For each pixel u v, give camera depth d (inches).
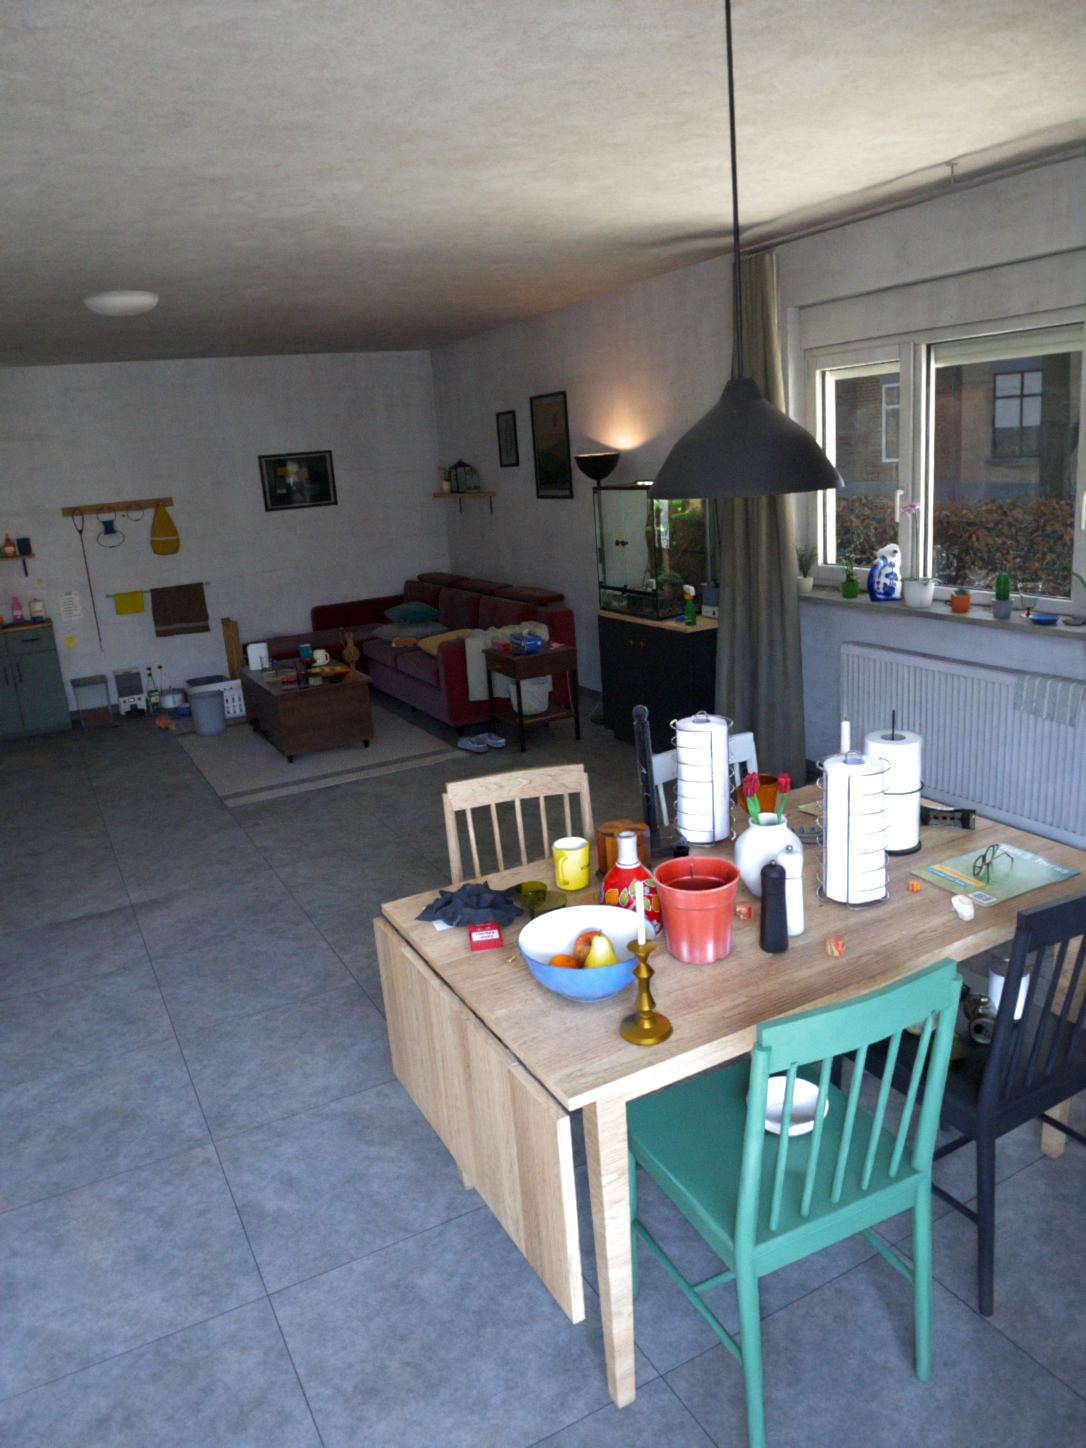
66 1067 119.89
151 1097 112.92
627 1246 67.71
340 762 236.35
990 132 122.33
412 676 270.35
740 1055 112.81
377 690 309.33
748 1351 63.77
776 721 193.56
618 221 160.96
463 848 179.36
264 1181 98.07
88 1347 79.49
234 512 312.33
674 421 222.11
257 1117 108.17
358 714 242.29
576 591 275.29
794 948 75.44
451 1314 80.84
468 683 245.88
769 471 70.65
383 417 328.12
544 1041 66.07
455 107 101.76
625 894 77.10
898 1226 86.14
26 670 280.78
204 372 299.83
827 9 83.22
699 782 93.90
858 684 181.78
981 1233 74.84
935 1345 74.13
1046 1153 92.64
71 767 250.64
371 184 128.01
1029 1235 83.63
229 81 89.38
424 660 260.08
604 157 124.04
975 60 96.95
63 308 194.72
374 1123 105.87
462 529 334.84
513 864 170.73
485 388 300.40
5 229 131.96
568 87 98.43
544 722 234.76
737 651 196.21
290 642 303.50
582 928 76.13
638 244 181.00
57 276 164.94
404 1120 106.03
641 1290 81.81
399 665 271.98
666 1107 76.70
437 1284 84.03
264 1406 73.42
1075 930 69.20
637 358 229.71
